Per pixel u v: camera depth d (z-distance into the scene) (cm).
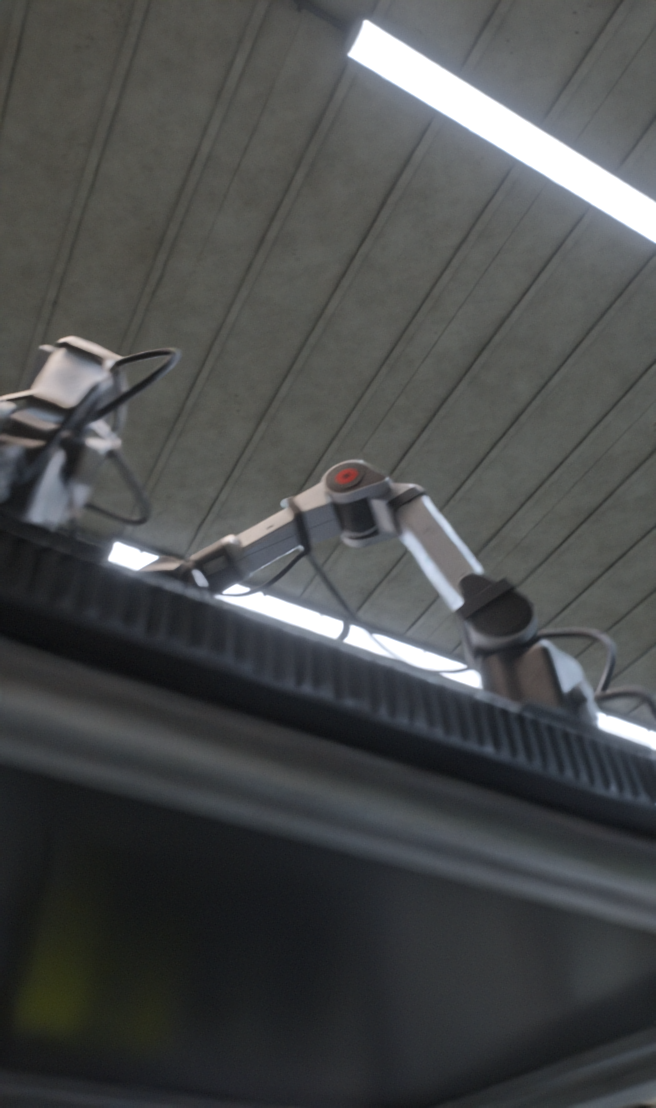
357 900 62.4
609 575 358.2
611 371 287.8
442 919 64.8
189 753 39.5
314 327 276.0
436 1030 84.9
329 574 360.4
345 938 67.6
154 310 272.3
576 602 370.6
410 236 254.4
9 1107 93.9
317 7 209.3
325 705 41.3
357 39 209.0
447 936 67.2
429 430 304.5
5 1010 81.1
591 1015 81.2
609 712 432.6
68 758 39.5
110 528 341.7
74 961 71.7
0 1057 92.8
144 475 321.7
